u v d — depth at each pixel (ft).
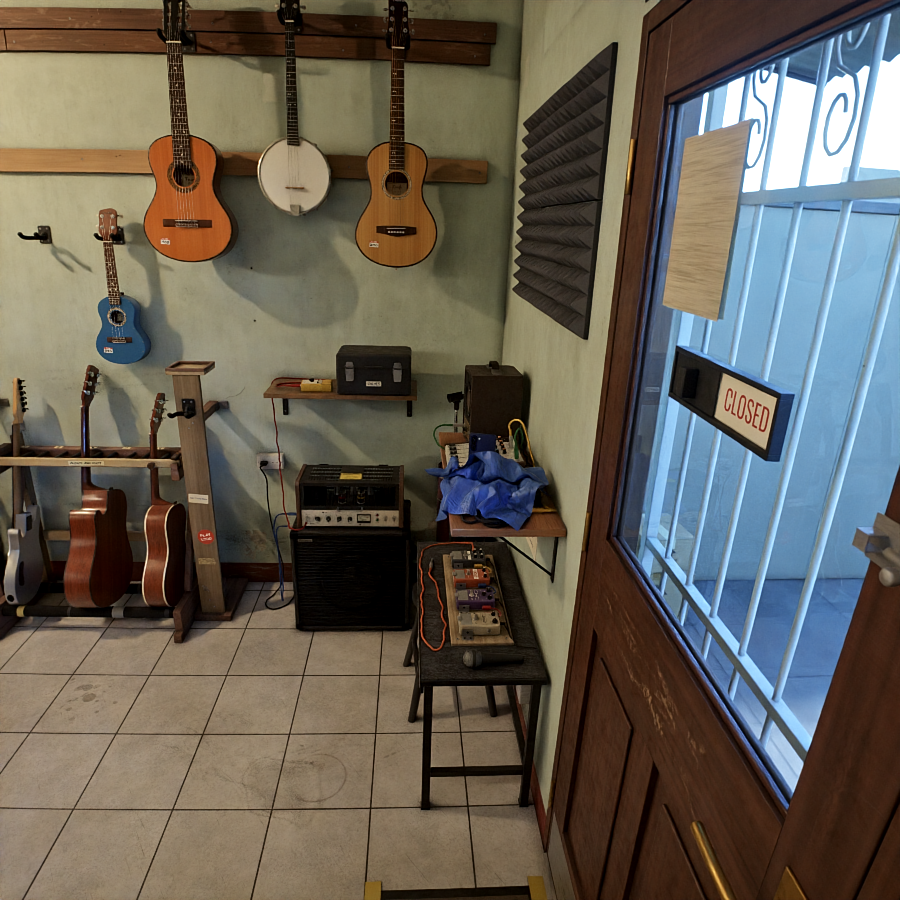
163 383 8.773
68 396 8.756
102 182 7.813
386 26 7.341
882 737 1.670
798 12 2.066
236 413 8.989
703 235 2.908
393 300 8.557
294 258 8.287
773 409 2.282
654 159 3.363
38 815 5.837
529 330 6.887
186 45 6.970
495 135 7.897
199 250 7.555
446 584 6.947
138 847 5.597
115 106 7.519
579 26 4.867
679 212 3.173
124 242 8.078
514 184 7.983
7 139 7.563
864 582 1.796
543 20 6.239
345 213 8.126
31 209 7.868
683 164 3.123
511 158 8.005
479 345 8.845
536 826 5.989
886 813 1.641
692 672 2.899
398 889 5.347
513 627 6.294
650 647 3.356
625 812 3.671
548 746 5.680
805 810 1.992
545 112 5.754
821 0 1.942
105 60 7.335
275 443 9.183
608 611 4.077
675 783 2.994
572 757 4.876
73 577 7.982
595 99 4.233
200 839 5.712
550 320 5.855
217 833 5.781
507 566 7.440
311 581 8.554
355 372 7.951
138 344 8.215
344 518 8.291
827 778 1.891
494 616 6.198
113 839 5.656
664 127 3.288
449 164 7.929
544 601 5.959
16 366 8.562
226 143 7.747
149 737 6.848
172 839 5.694
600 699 4.263
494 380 6.643
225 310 8.471
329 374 8.868
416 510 9.698
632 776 3.574
